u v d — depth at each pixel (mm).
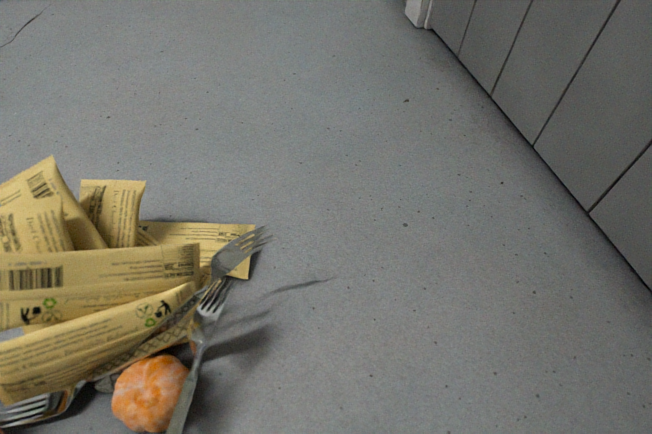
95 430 317
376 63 642
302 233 439
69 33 678
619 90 384
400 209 462
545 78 470
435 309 388
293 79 609
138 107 561
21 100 566
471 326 379
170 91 584
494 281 408
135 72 612
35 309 288
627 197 397
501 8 517
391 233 441
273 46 664
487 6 543
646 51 352
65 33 677
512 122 562
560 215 463
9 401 303
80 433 315
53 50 645
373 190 478
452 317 384
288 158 507
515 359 360
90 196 370
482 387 345
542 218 459
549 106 473
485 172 501
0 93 575
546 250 433
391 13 744
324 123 549
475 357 361
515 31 502
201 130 535
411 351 363
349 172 495
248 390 339
